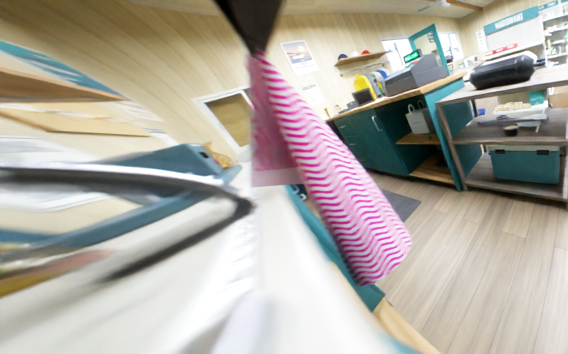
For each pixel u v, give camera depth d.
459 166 1.321
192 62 1.490
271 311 0.052
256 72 0.189
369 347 0.050
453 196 1.433
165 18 1.387
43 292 0.158
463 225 1.137
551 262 0.762
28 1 1.149
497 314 0.651
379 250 0.238
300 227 0.138
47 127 0.644
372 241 0.235
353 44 2.934
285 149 0.225
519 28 2.149
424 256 1.013
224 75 1.675
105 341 0.078
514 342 0.551
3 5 1.122
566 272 0.700
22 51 0.942
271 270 0.085
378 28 3.309
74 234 0.280
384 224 0.261
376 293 0.724
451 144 1.236
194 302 0.077
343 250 0.224
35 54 0.974
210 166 0.548
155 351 0.062
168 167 0.475
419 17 4.196
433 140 1.362
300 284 0.073
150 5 1.341
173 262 0.127
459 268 0.885
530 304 0.644
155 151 0.459
